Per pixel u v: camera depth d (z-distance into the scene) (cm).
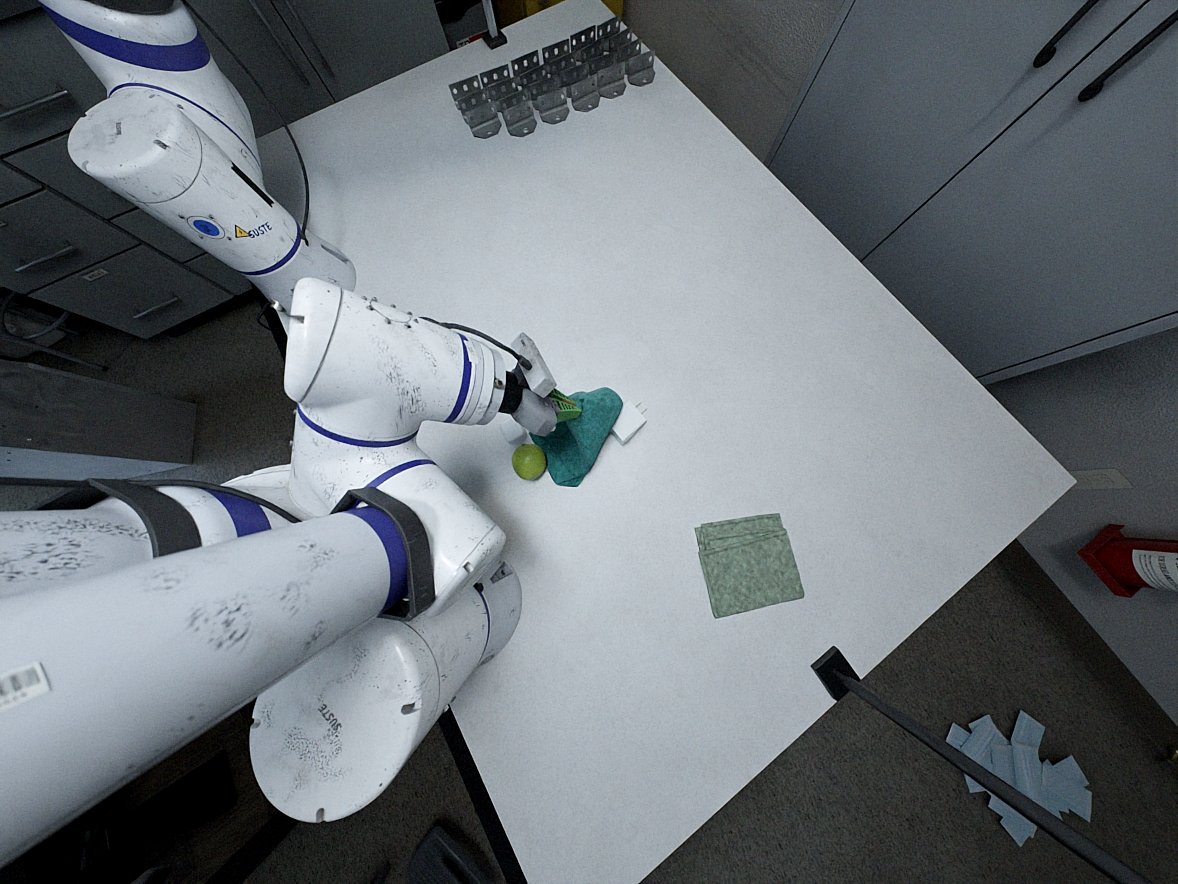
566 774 46.6
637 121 77.6
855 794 105.1
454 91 80.4
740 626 51.1
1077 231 50.0
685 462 57.5
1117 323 51.0
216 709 12.3
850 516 55.0
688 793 45.9
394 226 70.5
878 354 62.3
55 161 88.9
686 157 74.7
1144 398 75.4
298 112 105.5
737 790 46.0
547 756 47.1
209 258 124.3
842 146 70.8
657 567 53.3
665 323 64.2
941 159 58.8
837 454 57.6
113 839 68.7
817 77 68.6
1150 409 75.4
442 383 26.1
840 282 66.3
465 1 129.7
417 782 106.6
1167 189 42.4
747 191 72.2
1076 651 114.5
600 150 75.4
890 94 60.4
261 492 28.4
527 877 43.8
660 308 65.1
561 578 52.9
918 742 108.4
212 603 12.4
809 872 100.5
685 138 76.1
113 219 103.3
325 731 24.1
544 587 52.6
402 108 79.1
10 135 82.3
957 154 56.8
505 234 69.8
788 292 65.8
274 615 13.9
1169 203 42.8
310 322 19.2
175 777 89.4
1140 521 85.8
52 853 83.3
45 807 8.7
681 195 72.0
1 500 130.0
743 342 63.1
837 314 64.5
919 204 64.5
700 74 131.8
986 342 65.9
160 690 10.6
